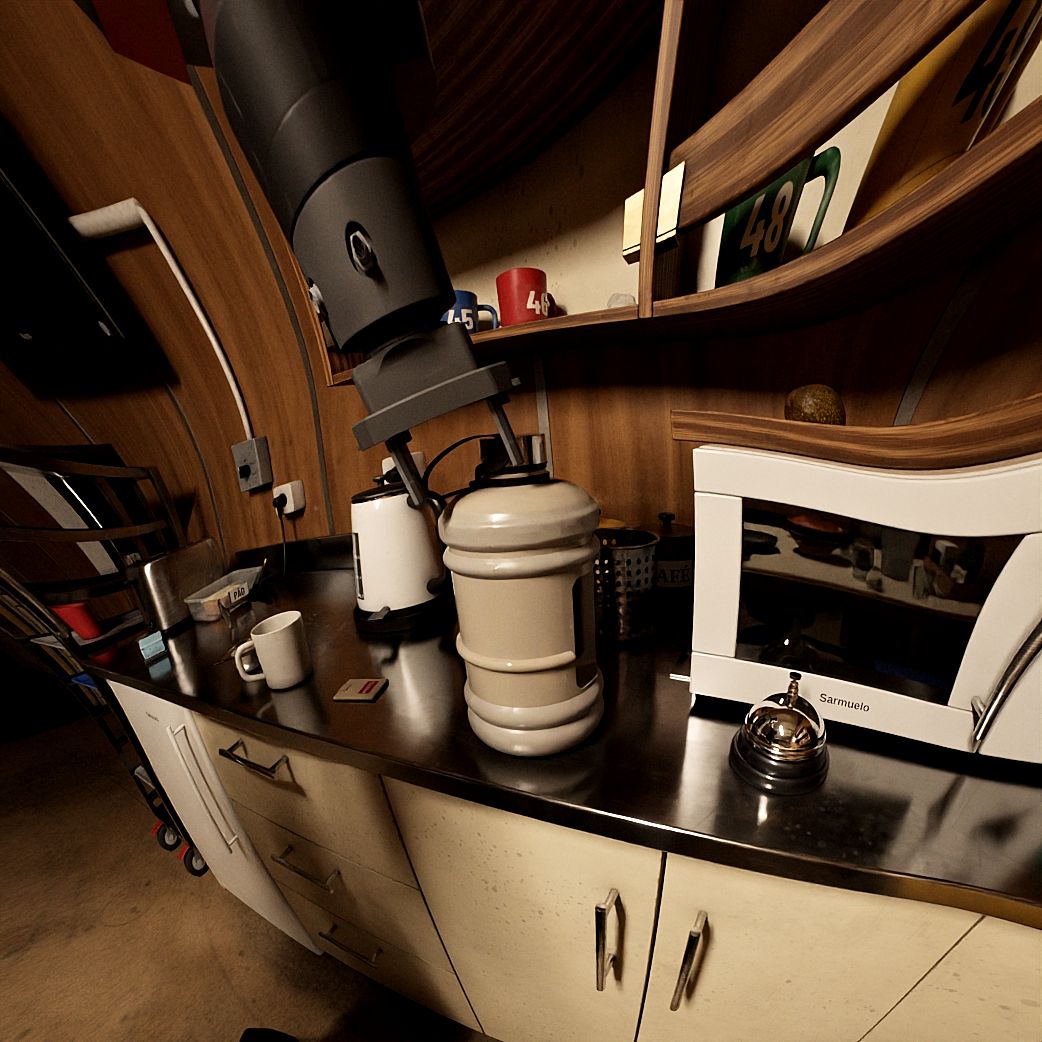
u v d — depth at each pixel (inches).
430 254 9.13
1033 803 14.38
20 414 57.37
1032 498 11.79
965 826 13.92
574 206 23.01
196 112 30.17
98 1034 42.31
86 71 32.50
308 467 42.04
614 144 21.68
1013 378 20.51
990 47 15.91
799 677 15.99
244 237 32.12
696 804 16.82
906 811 15.09
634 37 20.07
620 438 30.69
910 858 13.37
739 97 15.85
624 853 19.32
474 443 34.98
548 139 22.29
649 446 30.24
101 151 34.43
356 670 27.07
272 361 36.42
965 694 15.22
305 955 51.57
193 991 45.47
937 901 12.73
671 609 30.40
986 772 15.98
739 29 19.67
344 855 30.29
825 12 15.07
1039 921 11.61
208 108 29.65
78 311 38.63
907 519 13.24
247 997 45.66
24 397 54.91
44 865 63.71
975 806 14.59
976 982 15.16
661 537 28.14
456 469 36.91
